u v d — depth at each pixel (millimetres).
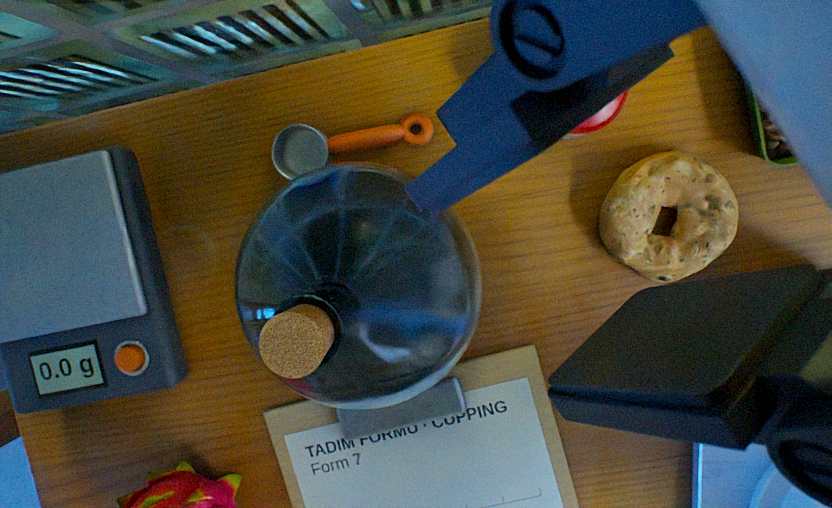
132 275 430
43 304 438
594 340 108
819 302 78
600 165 433
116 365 445
